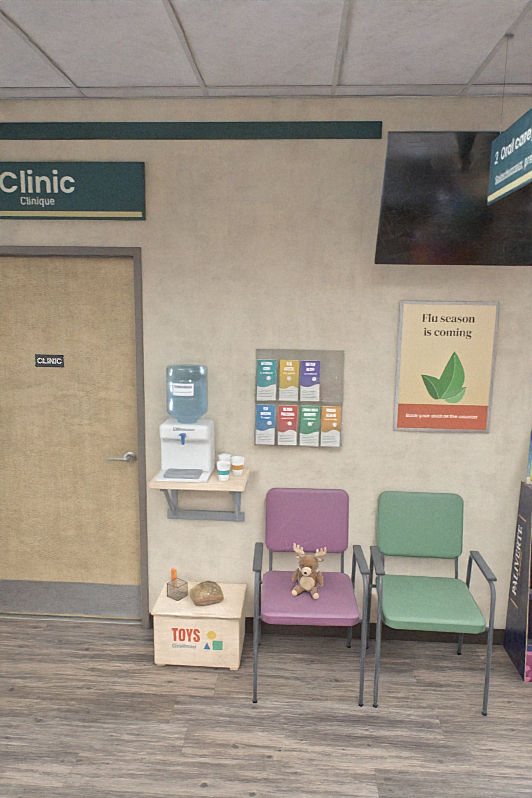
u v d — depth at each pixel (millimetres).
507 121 2680
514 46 2172
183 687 2740
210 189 2814
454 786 2194
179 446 2876
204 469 2888
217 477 2865
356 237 2810
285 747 2376
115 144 2806
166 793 2143
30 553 3281
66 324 3042
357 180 2765
